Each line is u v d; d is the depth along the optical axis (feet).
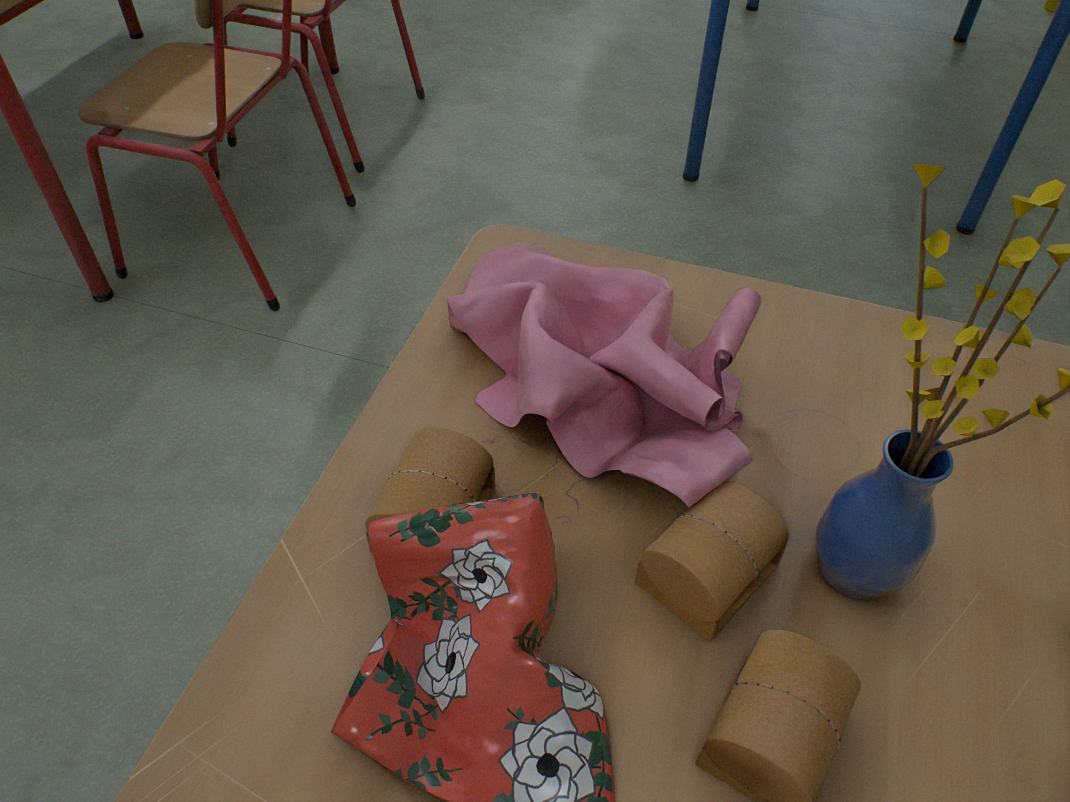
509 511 1.786
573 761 1.637
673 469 1.928
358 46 8.700
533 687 1.642
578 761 1.639
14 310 5.933
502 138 7.567
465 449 1.972
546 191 7.028
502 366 2.358
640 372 1.998
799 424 2.282
